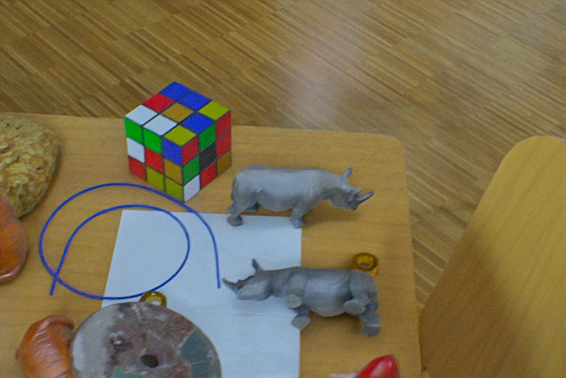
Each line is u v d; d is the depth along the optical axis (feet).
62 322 2.307
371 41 7.828
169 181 2.798
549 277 2.439
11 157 2.716
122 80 7.283
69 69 7.364
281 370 2.377
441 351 3.089
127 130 2.783
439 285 3.079
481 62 7.662
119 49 7.596
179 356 2.321
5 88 7.148
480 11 8.251
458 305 2.964
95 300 2.526
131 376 2.219
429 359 3.178
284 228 2.757
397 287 2.604
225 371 2.368
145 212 2.784
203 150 2.772
